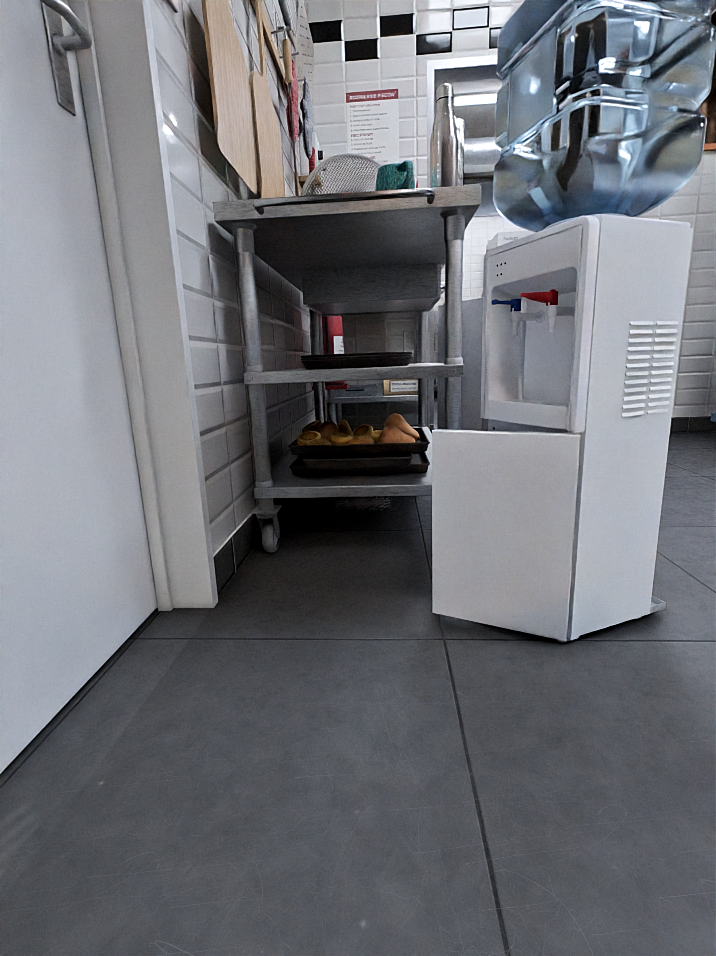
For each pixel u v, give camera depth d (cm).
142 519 99.1
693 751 62.9
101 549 84.9
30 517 68.5
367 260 157.4
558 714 70.0
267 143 151.6
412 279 167.5
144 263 89.2
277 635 93.2
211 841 53.3
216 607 105.1
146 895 48.2
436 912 45.7
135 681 81.2
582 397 75.8
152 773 62.6
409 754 63.9
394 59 269.9
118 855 52.3
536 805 56.1
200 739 67.9
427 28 265.6
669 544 129.9
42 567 70.6
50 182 74.3
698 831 52.5
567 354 85.0
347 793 58.5
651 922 44.4
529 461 81.3
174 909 46.9
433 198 102.2
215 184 115.9
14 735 64.9
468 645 87.6
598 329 74.2
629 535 86.3
